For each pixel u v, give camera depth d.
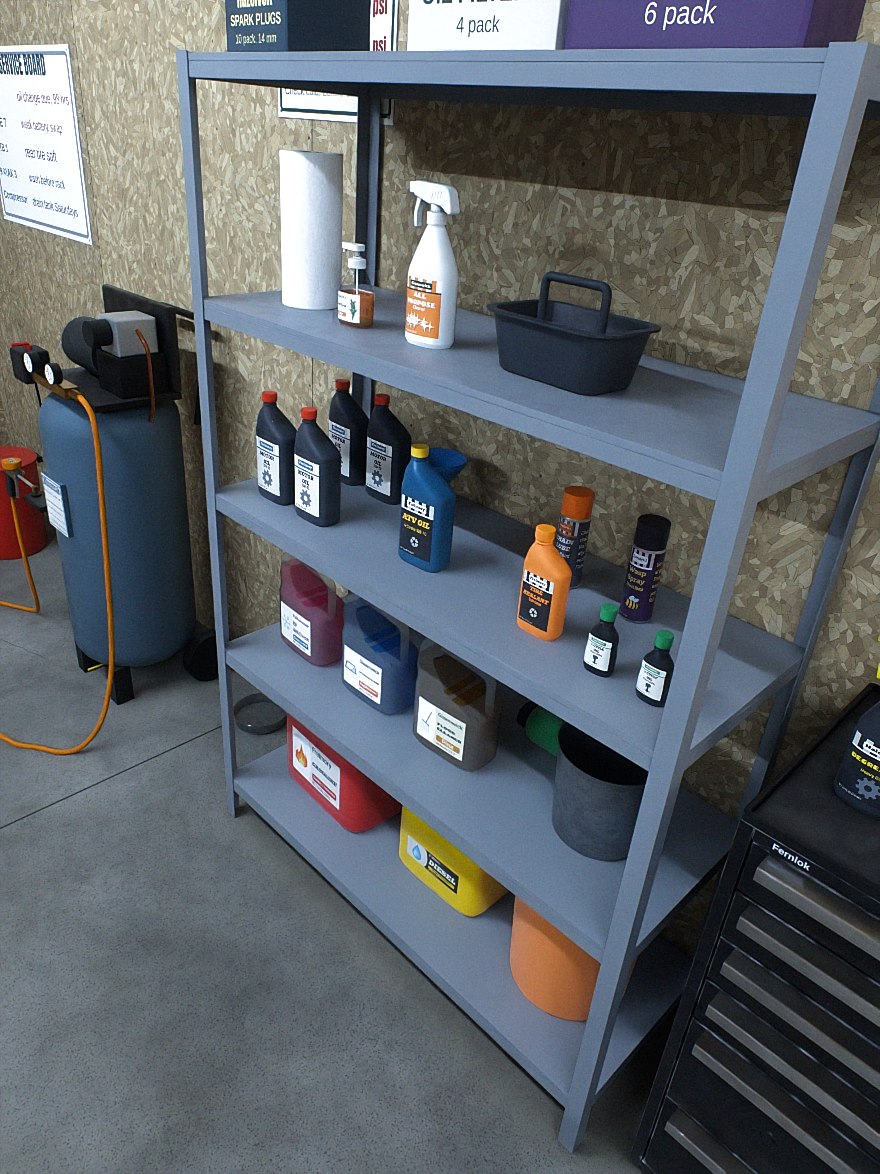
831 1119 1.145
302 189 1.545
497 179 1.635
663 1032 1.850
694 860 1.558
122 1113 1.622
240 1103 1.654
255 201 2.200
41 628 3.100
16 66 2.937
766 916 1.114
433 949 1.835
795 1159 1.214
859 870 1.031
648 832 1.220
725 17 0.889
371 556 1.645
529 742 1.830
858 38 1.144
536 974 1.687
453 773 1.724
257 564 2.762
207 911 2.048
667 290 1.450
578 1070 1.517
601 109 1.439
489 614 1.476
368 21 1.435
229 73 1.398
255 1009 1.831
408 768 1.728
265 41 1.399
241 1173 1.544
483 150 1.638
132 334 2.265
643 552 1.421
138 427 2.351
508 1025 1.690
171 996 1.844
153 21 2.288
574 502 1.498
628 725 1.220
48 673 2.858
